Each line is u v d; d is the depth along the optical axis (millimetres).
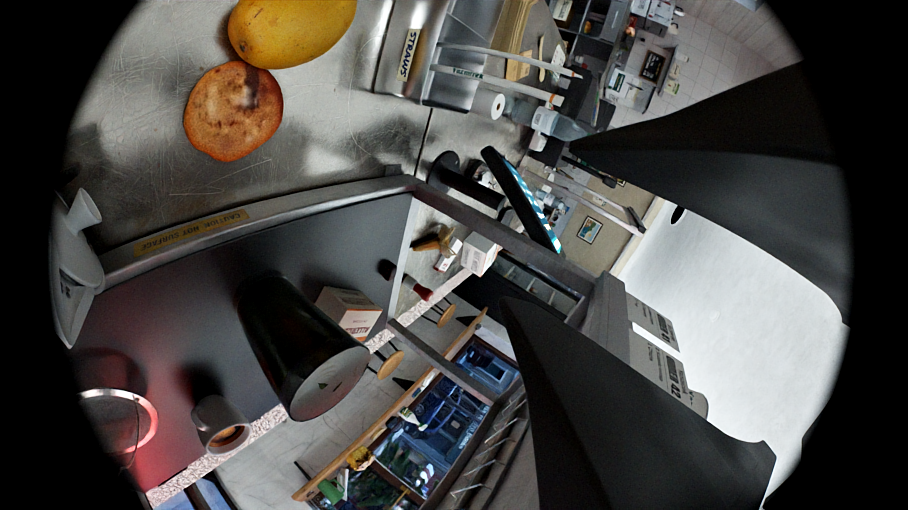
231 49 114
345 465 1457
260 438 1309
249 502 891
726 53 1217
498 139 617
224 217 172
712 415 926
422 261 627
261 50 107
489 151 367
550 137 882
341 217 272
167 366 137
